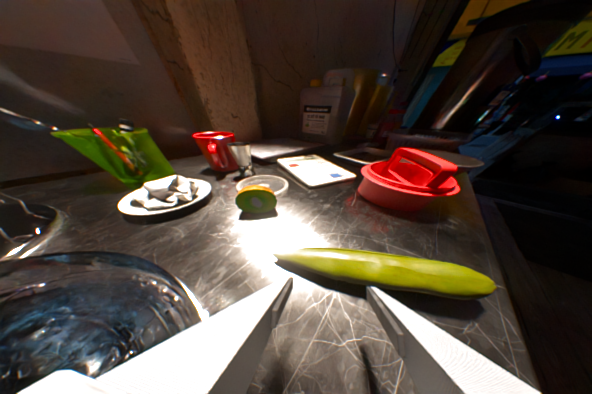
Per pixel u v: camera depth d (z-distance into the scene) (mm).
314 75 711
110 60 303
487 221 1234
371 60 985
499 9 1608
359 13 694
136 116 373
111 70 311
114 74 316
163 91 382
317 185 267
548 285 781
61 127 307
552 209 1421
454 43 2069
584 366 530
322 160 367
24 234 150
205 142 266
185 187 216
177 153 484
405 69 1339
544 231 1141
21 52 243
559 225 1210
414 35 1195
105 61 300
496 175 1660
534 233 1119
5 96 253
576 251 979
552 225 1207
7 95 253
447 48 2128
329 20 605
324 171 309
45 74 266
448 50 2133
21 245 139
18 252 135
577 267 875
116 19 284
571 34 1611
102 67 302
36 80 263
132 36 306
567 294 744
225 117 432
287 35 523
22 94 262
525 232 1125
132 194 195
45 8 236
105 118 341
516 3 1526
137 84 346
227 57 357
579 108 1176
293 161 357
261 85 557
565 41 1649
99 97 319
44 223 164
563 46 1671
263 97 590
